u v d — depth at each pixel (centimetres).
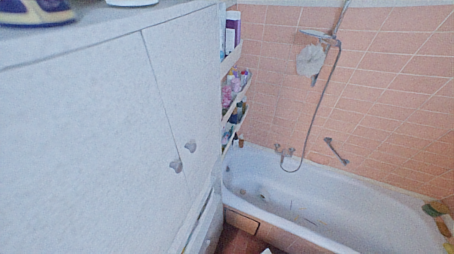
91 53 20.4
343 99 121.7
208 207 112.7
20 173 17.7
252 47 122.4
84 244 26.6
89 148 23.0
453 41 88.1
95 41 20.0
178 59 35.8
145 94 29.7
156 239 47.4
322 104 129.6
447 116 107.6
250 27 114.8
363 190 156.5
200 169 66.3
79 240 25.6
